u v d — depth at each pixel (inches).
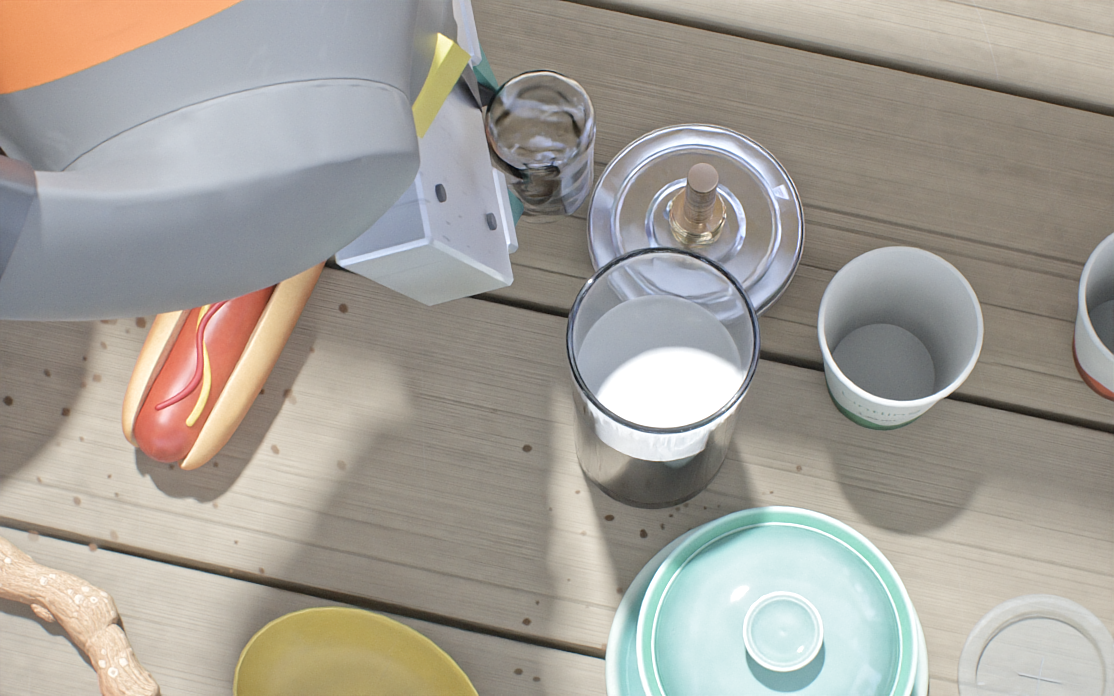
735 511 47.87
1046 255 48.88
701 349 44.83
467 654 47.31
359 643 46.86
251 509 47.86
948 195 49.12
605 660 46.86
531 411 48.25
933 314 47.30
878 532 47.79
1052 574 47.63
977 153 49.29
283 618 46.11
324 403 48.27
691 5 49.89
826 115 49.44
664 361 44.78
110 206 32.30
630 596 47.00
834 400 47.78
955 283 45.93
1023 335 48.56
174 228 32.76
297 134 32.99
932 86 49.56
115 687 46.44
